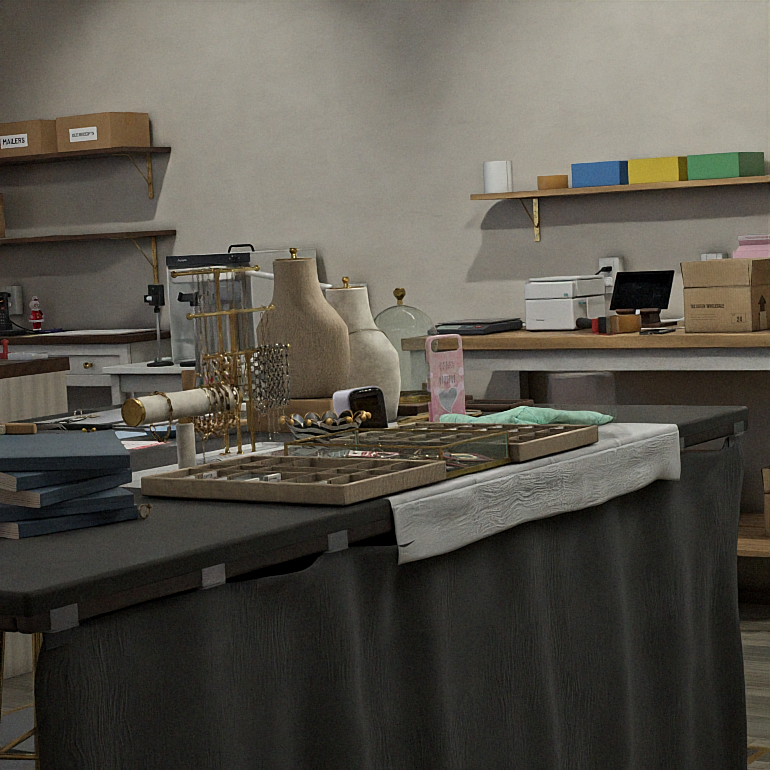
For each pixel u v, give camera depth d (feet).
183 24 24.451
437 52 22.314
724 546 11.172
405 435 9.909
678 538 10.626
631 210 21.081
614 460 9.915
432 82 22.394
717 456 10.984
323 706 7.898
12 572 6.864
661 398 21.098
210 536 7.453
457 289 22.479
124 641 6.929
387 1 22.641
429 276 22.685
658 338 18.513
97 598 6.729
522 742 9.240
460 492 8.674
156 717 7.064
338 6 23.050
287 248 23.852
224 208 24.364
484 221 22.175
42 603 6.501
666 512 10.521
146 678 7.026
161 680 7.081
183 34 24.467
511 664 9.147
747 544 18.600
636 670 10.360
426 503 8.448
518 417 10.429
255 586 7.540
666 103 20.714
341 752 7.952
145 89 24.922
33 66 26.023
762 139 20.126
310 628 7.852
